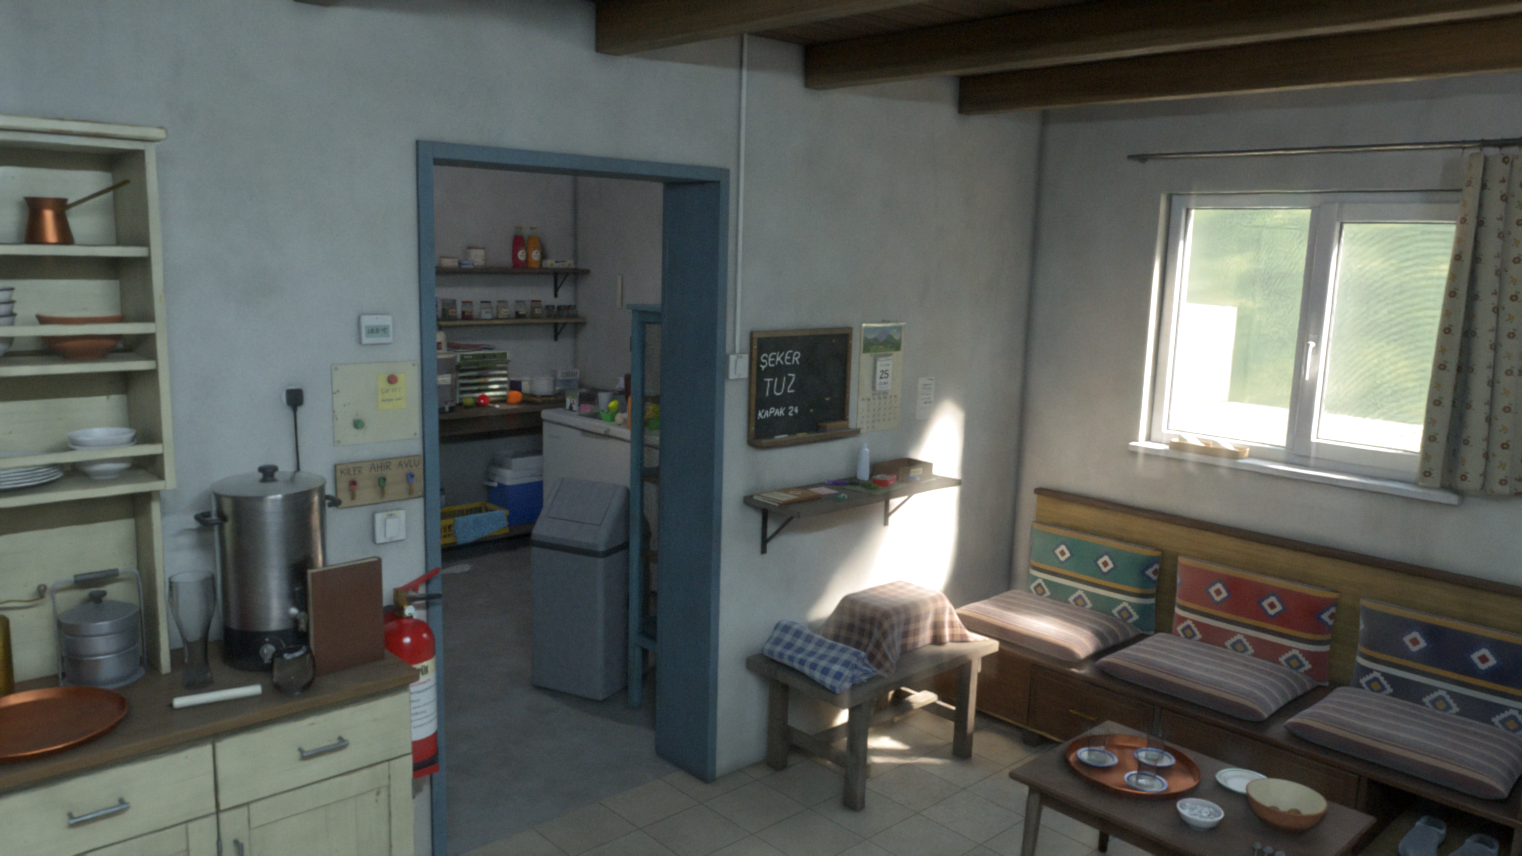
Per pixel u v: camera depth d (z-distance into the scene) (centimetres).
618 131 313.5
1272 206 396.7
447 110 277.8
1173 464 425.5
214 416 250.3
